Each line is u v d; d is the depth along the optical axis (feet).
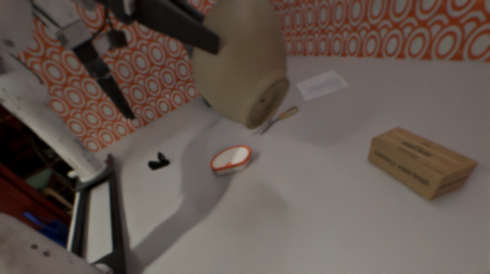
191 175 2.126
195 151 2.433
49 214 6.519
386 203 1.219
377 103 1.862
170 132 3.083
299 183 1.553
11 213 6.057
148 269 1.505
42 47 2.697
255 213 1.507
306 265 1.142
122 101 1.855
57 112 3.137
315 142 1.800
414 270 0.960
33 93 2.064
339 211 1.288
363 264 1.049
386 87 1.975
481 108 1.435
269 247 1.290
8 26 0.764
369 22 2.301
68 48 1.543
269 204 1.518
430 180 1.091
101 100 3.256
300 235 1.272
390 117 1.686
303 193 1.478
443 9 1.786
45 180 6.432
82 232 2.072
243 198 1.651
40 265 1.073
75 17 1.464
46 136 2.265
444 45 1.894
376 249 1.074
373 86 2.061
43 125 2.190
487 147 1.233
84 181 2.684
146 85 3.366
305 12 2.889
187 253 1.479
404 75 2.004
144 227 1.834
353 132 1.719
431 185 1.097
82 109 3.231
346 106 1.994
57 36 1.497
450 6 1.744
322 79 2.529
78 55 1.598
